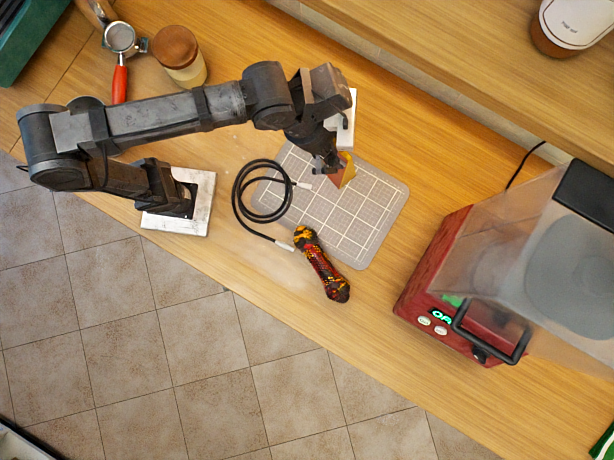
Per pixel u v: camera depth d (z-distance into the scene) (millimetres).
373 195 944
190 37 857
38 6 892
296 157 953
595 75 474
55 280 1818
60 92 971
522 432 893
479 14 482
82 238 1838
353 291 924
